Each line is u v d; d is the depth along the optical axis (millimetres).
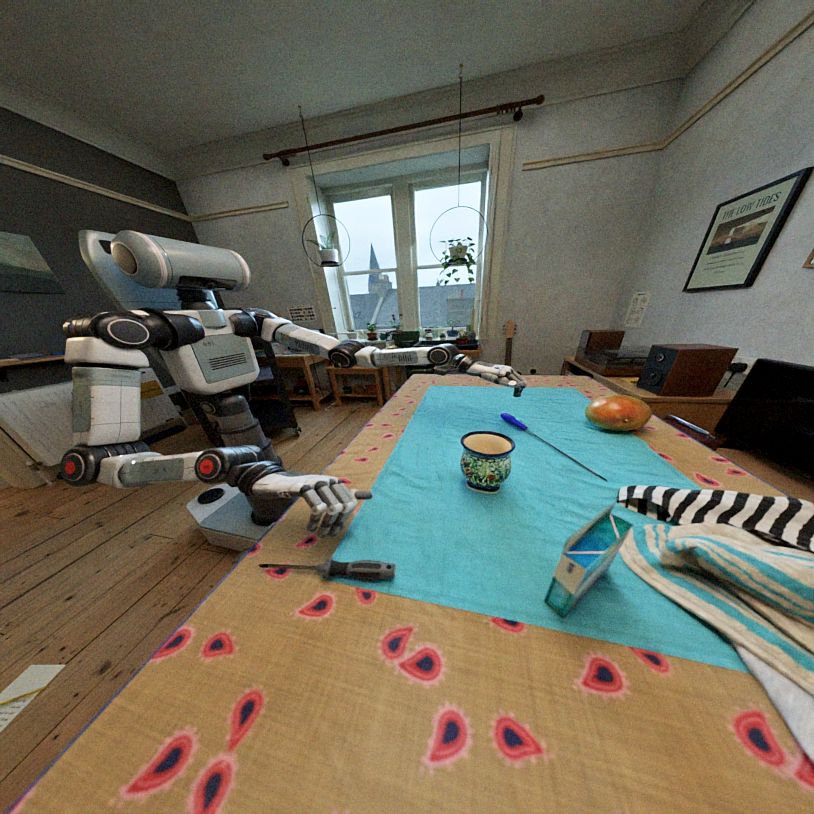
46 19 1145
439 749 198
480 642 261
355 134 1860
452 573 330
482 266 2248
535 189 1826
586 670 237
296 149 1922
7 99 1446
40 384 1621
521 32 1302
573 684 229
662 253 1579
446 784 184
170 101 1604
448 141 1787
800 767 184
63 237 1686
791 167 949
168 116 1723
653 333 1625
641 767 187
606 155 1667
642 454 565
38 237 1589
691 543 289
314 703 225
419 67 1461
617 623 270
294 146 1966
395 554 359
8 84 1413
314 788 185
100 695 686
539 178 1794
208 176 2219
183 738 209
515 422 712
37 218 1583
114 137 1843
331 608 297
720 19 1216
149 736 211
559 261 2000
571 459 559
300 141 1937
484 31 1288
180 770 195
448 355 660
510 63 1466
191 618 294
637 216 1785
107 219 1884
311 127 1847
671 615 275
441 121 1694
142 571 1025
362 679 238
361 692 230
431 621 280
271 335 842
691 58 1389
